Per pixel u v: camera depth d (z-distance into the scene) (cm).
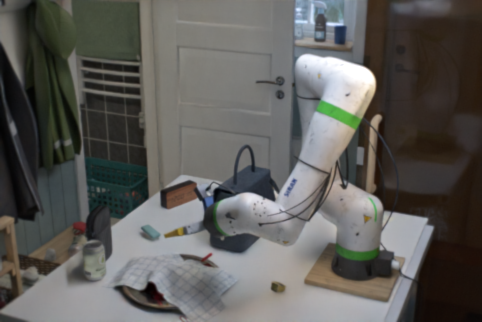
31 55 289.7
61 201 330.2
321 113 191.2
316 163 191.4
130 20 418.6
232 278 215.2
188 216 256.5
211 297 202.0
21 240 307.1
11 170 282.8
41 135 296.0
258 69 374.0
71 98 302.6
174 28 383.3
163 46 389.6
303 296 207.2
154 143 418.1
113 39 426.5
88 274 213.1
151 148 421.7
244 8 365.2
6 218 250.4
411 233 244.5
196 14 376.3
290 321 195.4
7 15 278.8
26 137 278.1
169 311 199.8
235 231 191.0
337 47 379.2
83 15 429.9
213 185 282.7
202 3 372.8
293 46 363.7
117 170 473.7
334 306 202.4
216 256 229.2
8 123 270.5
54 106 301.0
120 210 450.7
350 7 385.2
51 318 196.4
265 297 206.7
